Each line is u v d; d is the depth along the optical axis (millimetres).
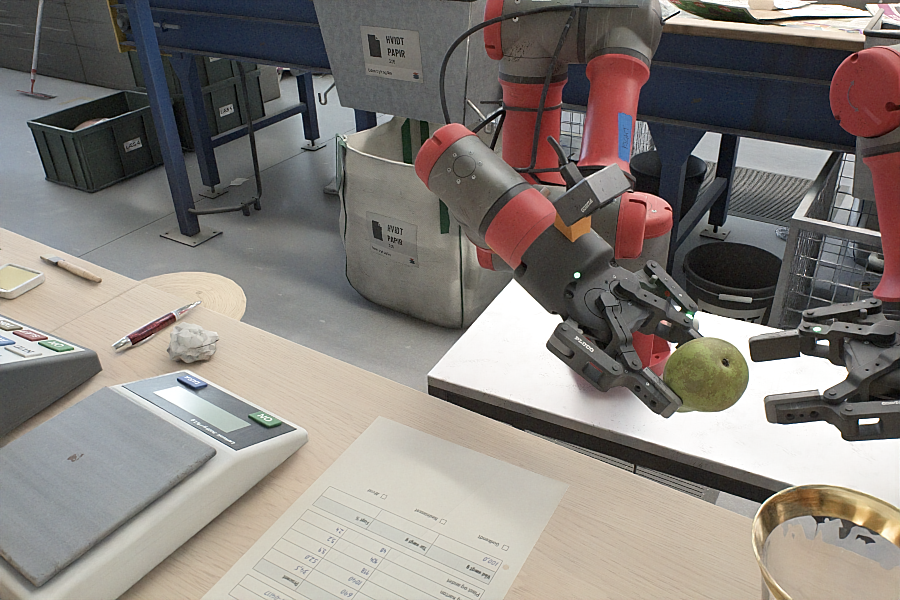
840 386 516
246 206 3321
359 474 695
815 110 1922
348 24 2184
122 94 4045
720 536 620
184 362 859
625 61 715
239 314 1478
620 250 685
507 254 617
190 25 3062
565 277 580
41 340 823
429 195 2266
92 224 3330
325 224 3246
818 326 579
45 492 597
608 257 600
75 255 3073
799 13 2278
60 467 622
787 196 3326
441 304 2429
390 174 2322
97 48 5160
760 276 2395
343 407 781
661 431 816
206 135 3419
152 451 635
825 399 513
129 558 572
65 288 1017
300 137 4245
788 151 3819
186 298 1531
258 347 880
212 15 2915
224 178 3747
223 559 616
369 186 2382
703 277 2458
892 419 485
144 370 848
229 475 641
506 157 833
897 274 649
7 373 730
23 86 5463
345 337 2491
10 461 630
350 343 2459
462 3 1944
